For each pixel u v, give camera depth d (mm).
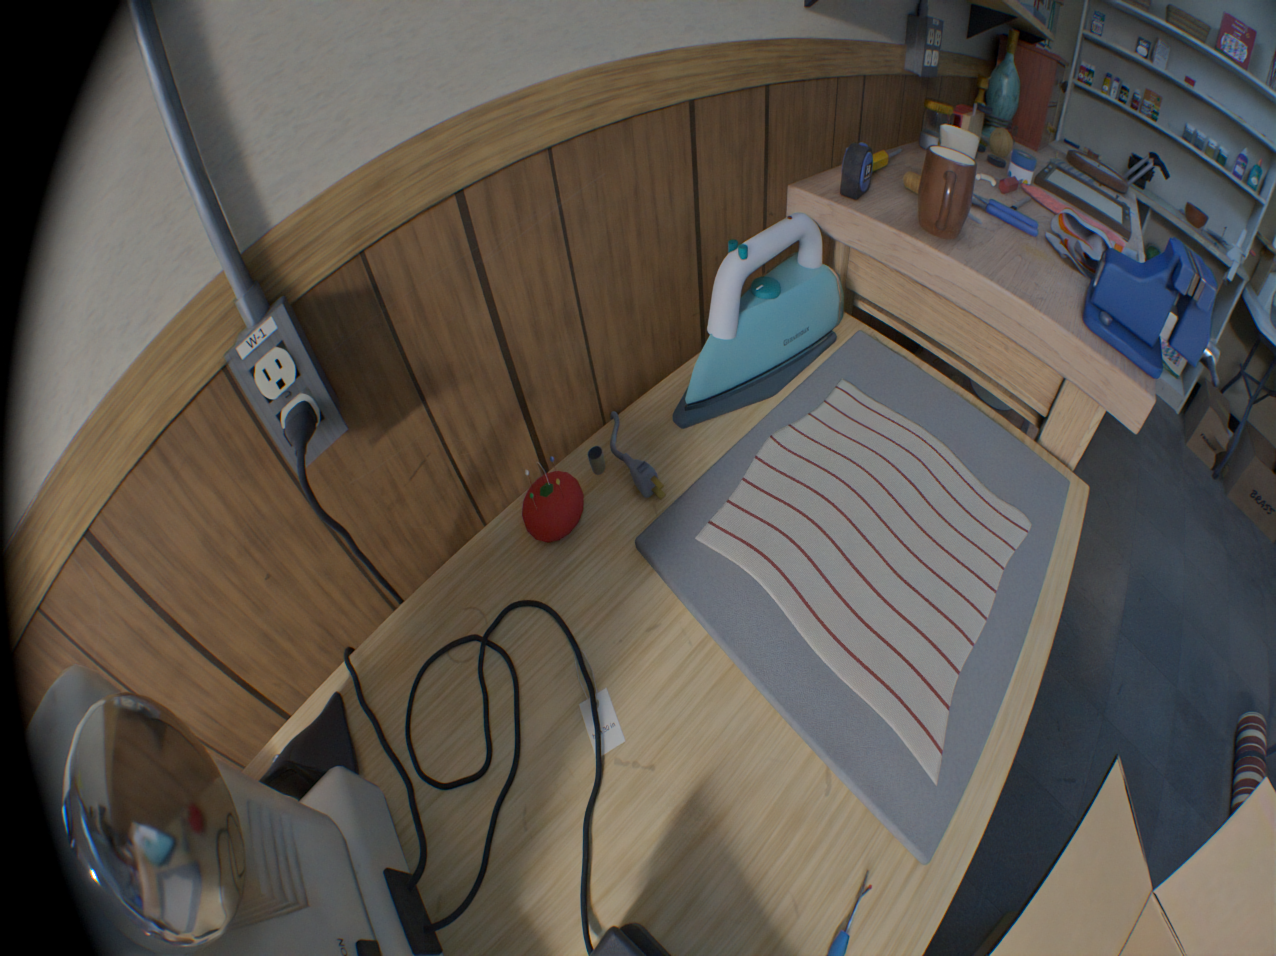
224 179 166
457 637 392
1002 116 988
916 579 394
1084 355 418
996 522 423
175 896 57
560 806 311
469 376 421
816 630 373
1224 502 1325
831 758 315
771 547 421
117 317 125
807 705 339
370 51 211
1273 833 239
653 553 424
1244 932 232
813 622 377
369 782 283
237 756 315
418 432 399
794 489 459
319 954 128
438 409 408
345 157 237
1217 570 1140
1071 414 491
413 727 340
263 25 138
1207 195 1240
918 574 396
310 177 221
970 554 403
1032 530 415
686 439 524
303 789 270
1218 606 1057
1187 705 901
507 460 507
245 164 175
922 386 547
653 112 431
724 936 260
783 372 574
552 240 424
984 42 940
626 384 606
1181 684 943
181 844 70
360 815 241
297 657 361
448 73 267
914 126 862
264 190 196
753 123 541
